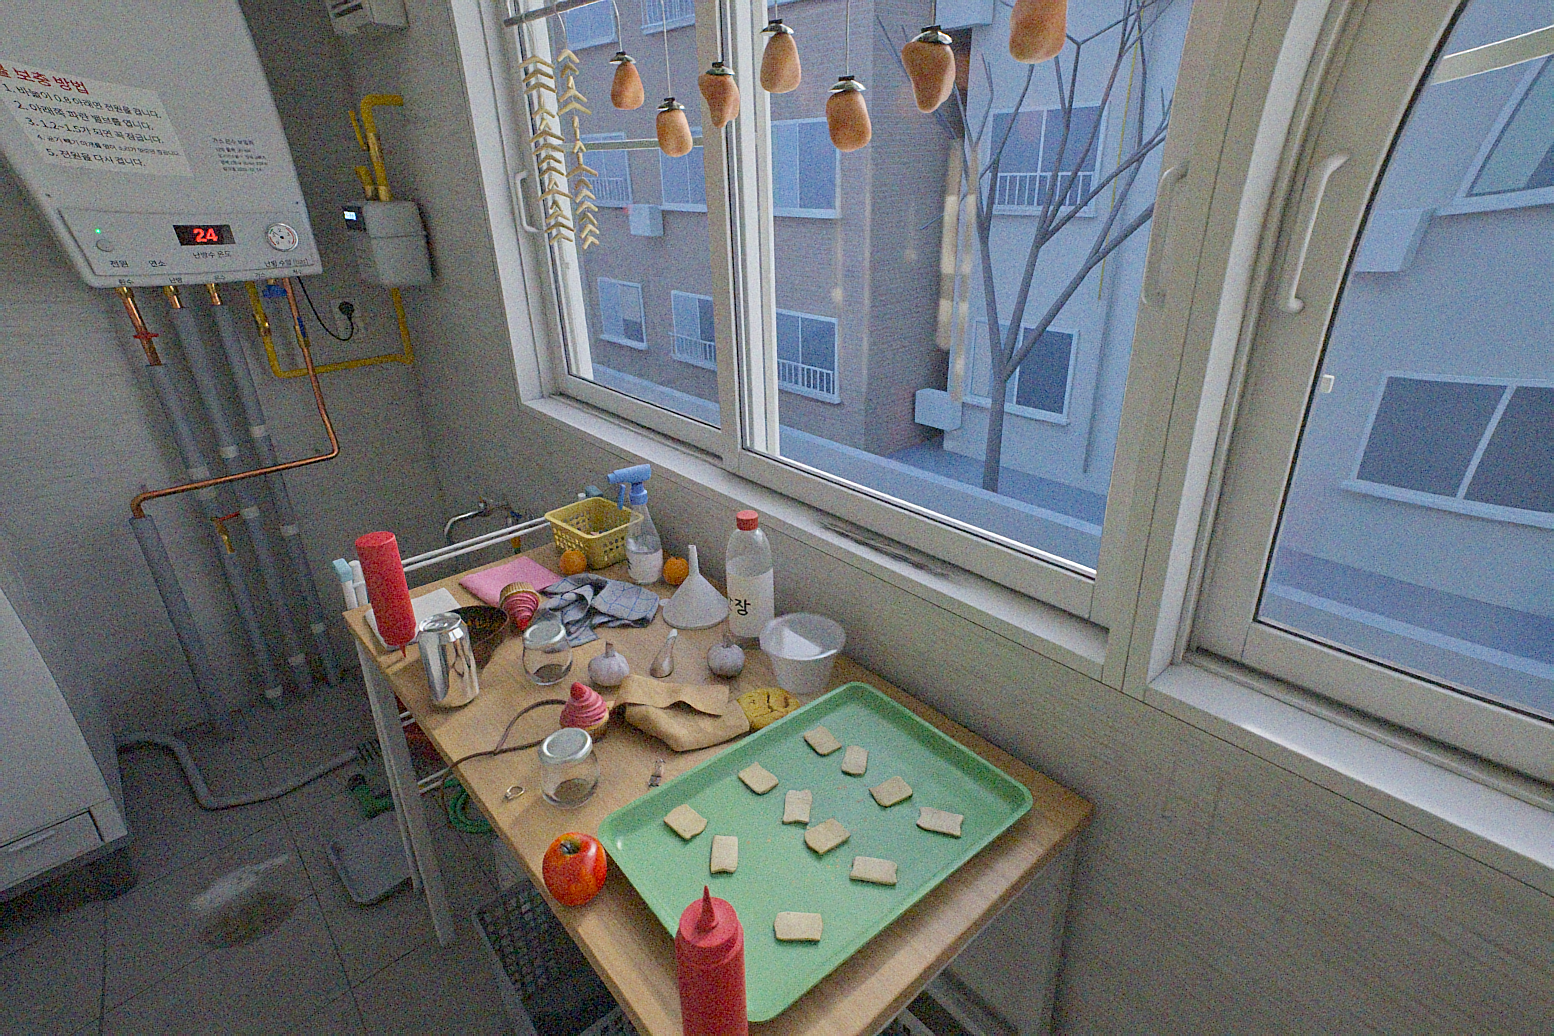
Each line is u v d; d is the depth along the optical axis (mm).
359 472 2501
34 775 1707
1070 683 939
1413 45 659
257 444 2239
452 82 1722
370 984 1646
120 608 2223
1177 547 808
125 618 2237
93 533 2142
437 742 1083
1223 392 766
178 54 1819
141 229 1839
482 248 1856
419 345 2409
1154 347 814
